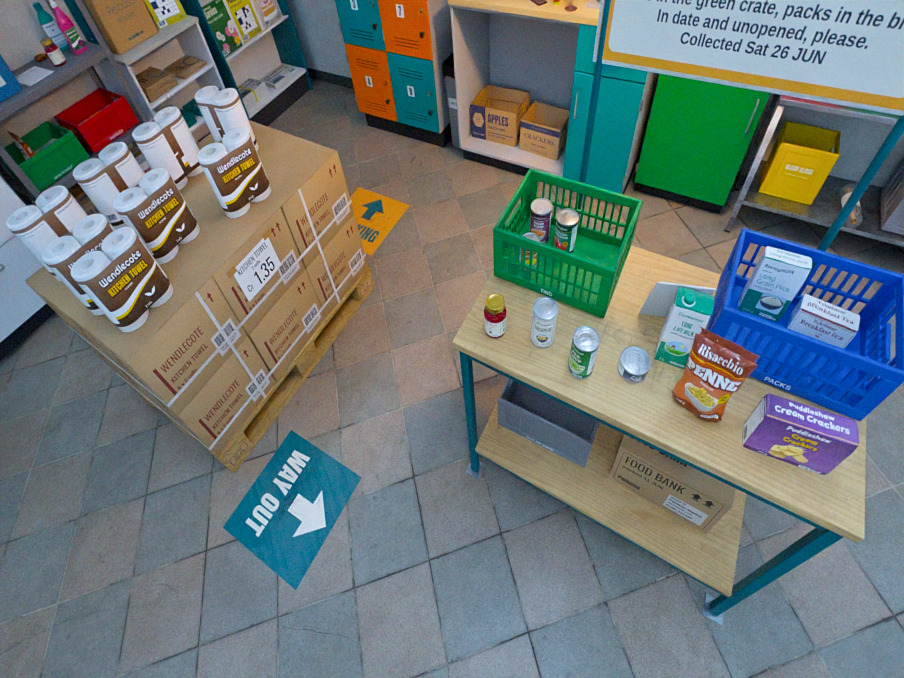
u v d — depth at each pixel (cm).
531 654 159.5
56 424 234.9
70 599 186.3
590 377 124.0
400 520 189.8
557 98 305.5
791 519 174.6
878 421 191.7
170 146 191.4
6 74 230.6
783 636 154.9
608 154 259.3
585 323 134.0
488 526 184.8
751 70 103.6
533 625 164.3
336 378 232.5
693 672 152.1
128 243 145.5
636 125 242.7
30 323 271.4
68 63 251.5
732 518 157.4
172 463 215.5
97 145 272.7
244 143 173.7
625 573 170.3
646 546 155.4
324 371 235.7
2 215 241.3
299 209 196.2
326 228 214.7
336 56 387.3
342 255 231.5
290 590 179.2
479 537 182.8
